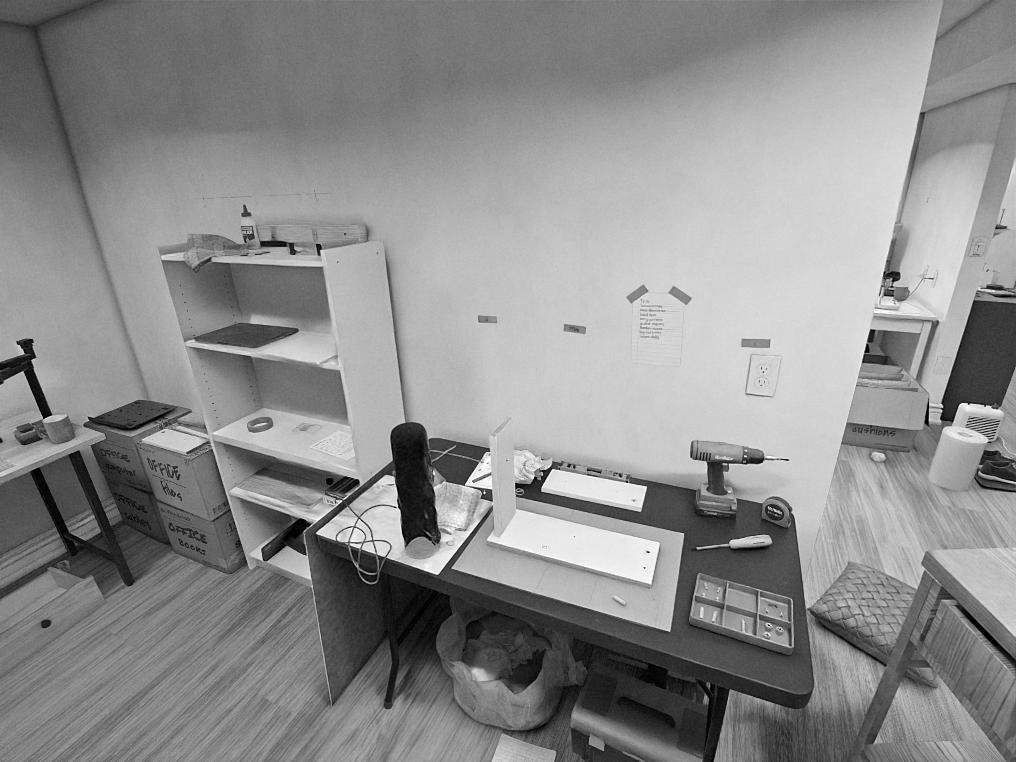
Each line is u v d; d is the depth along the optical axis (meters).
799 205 1.149
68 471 2.370
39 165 2.109
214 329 1.935
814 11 1.010
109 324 2.460
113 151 2.080
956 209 3.132
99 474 2.502
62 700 1.655
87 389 2.405
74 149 2.189
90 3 1.820
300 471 2.217
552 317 1.515
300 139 1.660
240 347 1.742
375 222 1.656
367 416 1.661
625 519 1.370
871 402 2.940
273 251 1.672
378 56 1.441
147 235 2.184
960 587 0.801
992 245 6.708
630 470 1.595
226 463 2.061
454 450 1.751
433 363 1.769
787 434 1.350
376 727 1.569
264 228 1.816
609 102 1.237
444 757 1.479
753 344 1.303
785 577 1.149
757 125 1.126
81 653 1.834
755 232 1.208
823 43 1.024
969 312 3.045
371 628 1.771
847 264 1.151
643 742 1.336
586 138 1.290
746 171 1.169
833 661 1.726
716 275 1.280
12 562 2.188
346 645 1.640
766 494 1.435
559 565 1.207
